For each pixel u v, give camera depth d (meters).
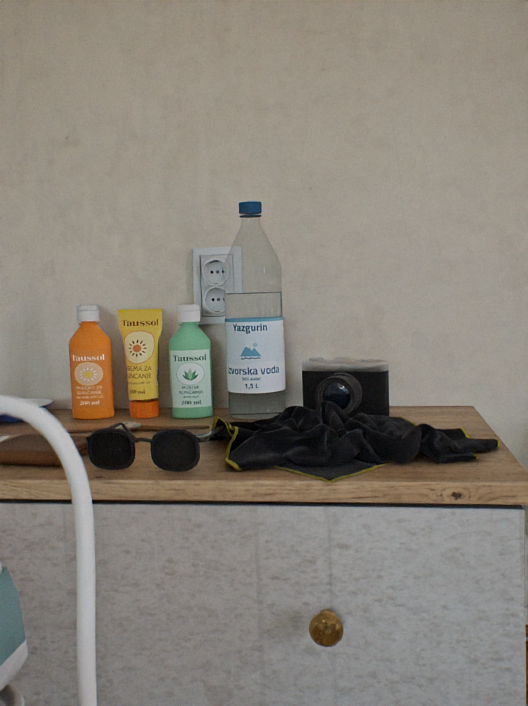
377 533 0.735
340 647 0.752
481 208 1.115
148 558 0.774
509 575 0.719
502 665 0.729
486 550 0.720
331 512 0.740
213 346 1.198
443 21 1.098
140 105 1.177
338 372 1.067
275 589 0.756
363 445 0.784
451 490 0.713
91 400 1.125
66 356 1.237
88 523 0.277
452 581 0.728
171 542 0.768
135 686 0.790
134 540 0.774
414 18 1.103
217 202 1.174
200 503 0.764
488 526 0.718
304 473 0.759
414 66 1.110
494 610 0.725
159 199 1.188
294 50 1.134
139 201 1.193
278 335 1.075
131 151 1.187
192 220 1.183
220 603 0.767
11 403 0.273
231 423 0.962
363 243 1.146
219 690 0.776
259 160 1.158
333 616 0.723
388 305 1.149
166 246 1.193
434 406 1.142
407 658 0.743
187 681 0.781
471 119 1.105
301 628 0.756
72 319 1.229
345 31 1.120
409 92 1.114
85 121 1.193
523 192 1.104
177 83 1.165
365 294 1.153
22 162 1.216
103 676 0.795
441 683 0.740
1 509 0.794
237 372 1.071
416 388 1.155
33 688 0.809
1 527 0.796
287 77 1.139
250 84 1.148
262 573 0.757
